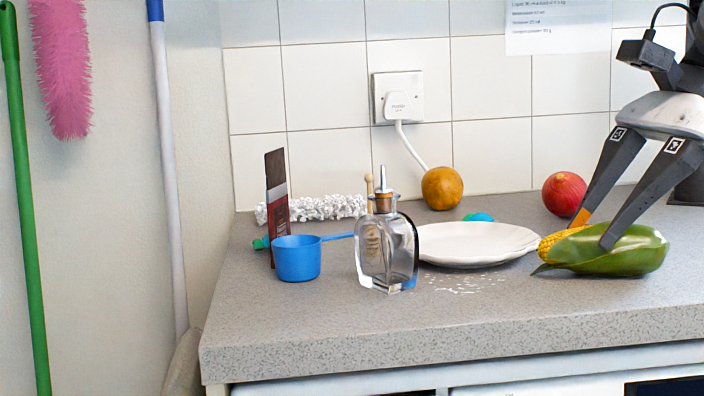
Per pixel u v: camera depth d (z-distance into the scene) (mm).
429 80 1238
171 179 1166
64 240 1229
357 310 724
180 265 1179
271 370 658
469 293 757
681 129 727
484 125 1264
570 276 796
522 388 724
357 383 706
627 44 753
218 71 1203
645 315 689
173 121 1211
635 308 688
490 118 1263
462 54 1235
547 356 730
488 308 710
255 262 922
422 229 966
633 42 744
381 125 1244
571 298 725
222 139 1225
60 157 1202
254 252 972
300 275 823
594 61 1263
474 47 1235
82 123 1114
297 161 1240
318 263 837
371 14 1205
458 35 1228
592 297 725
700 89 746
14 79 1136
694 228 974
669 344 743
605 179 808
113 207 1227
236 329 689
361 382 706
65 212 1220
